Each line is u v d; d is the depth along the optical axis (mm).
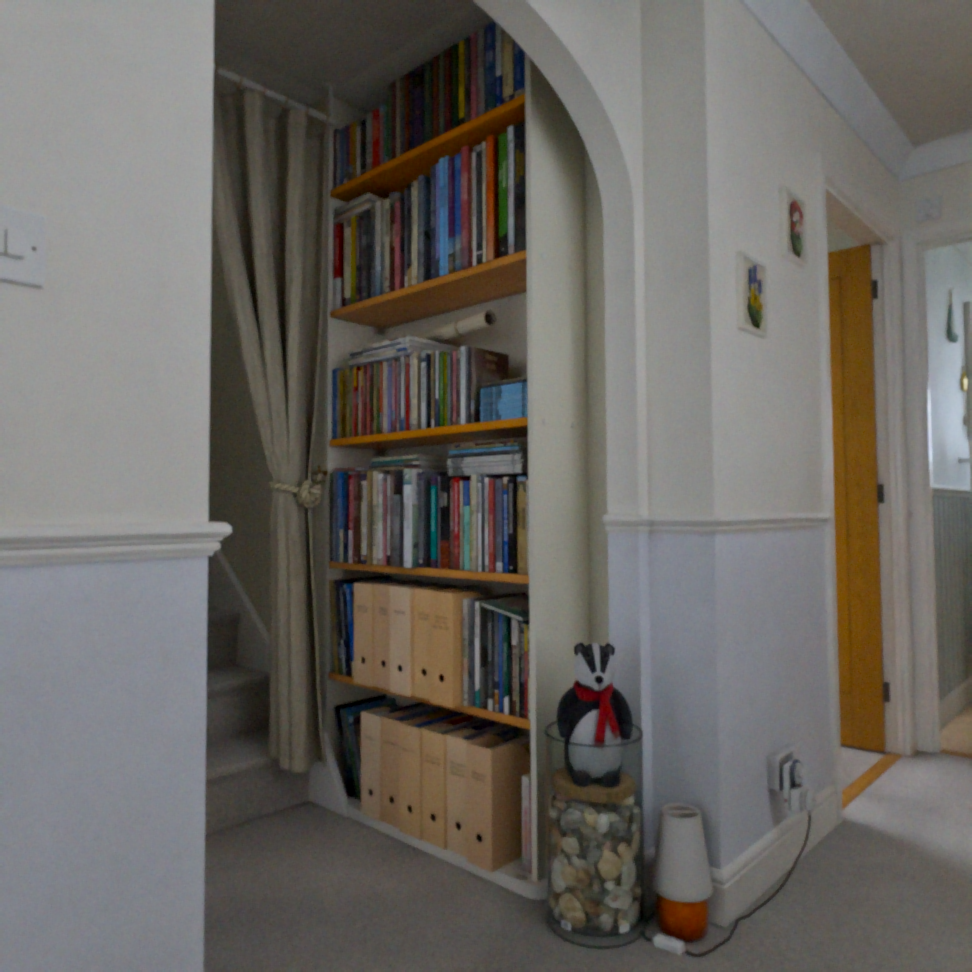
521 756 1975
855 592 2947
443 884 1889
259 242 2216
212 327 3038
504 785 1922
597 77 1764
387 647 2198
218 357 2996
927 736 2890
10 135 861
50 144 892
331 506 2462
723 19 1876
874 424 2924
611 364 1896
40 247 872
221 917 1742
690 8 1824
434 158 2242
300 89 2496
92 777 902
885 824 2232
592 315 2050
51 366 884
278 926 1703
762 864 1835
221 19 2139
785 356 2098
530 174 1907
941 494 3322
